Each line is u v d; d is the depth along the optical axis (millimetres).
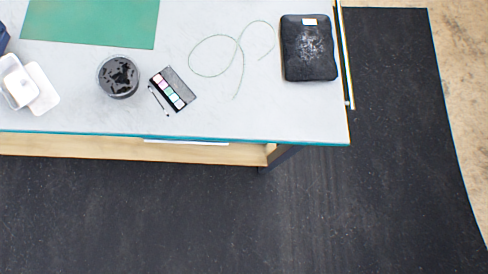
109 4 1140
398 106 1843
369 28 2002
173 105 1012
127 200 1778
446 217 1659
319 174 1758
